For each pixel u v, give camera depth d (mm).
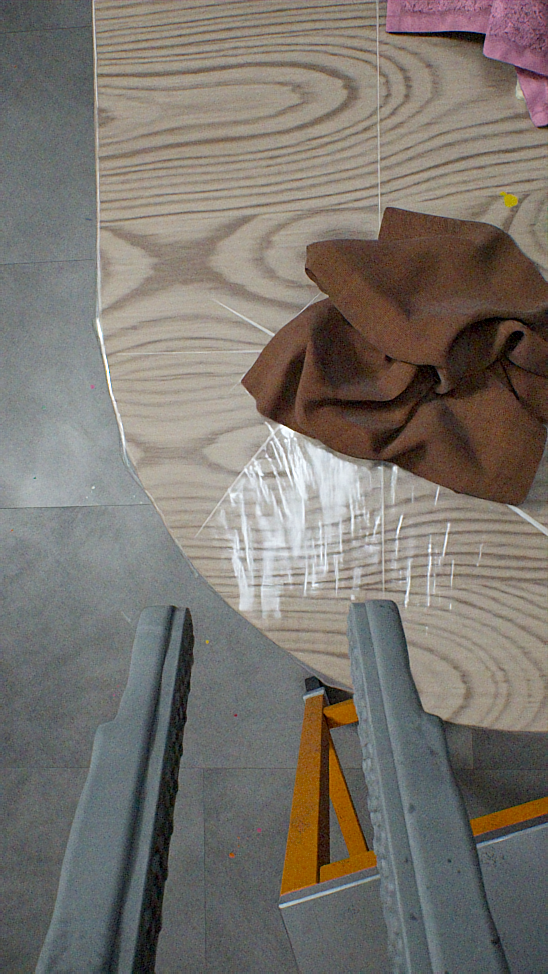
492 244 454
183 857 1179
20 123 1310
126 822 114
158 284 479
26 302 1281
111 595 1225
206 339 473
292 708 1184
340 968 474
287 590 455
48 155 1300
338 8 485
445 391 440
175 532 465
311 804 646
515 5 429
